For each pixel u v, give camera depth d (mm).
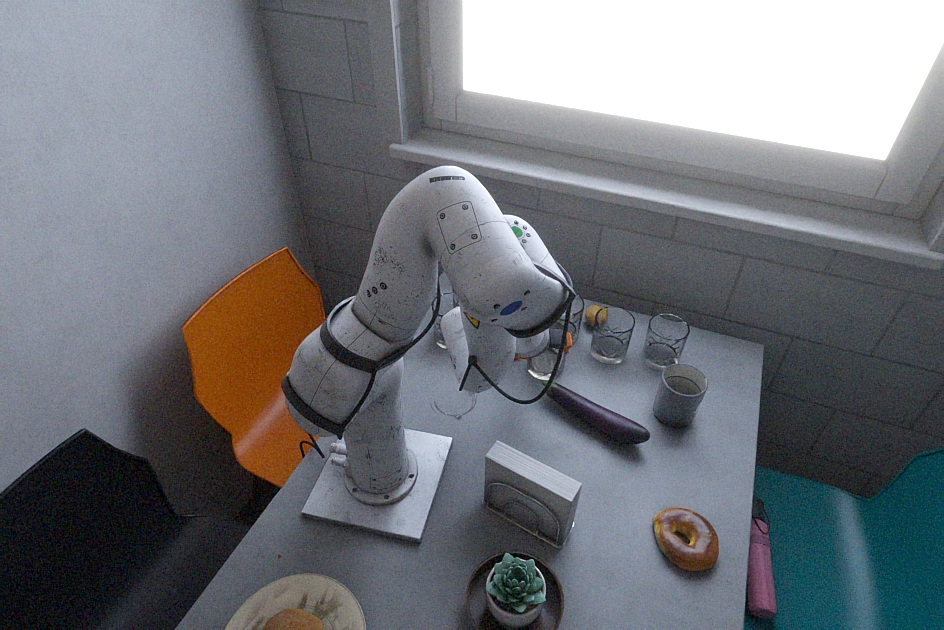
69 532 1050
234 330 1378
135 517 1166
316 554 930
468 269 594
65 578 1056
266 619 849
